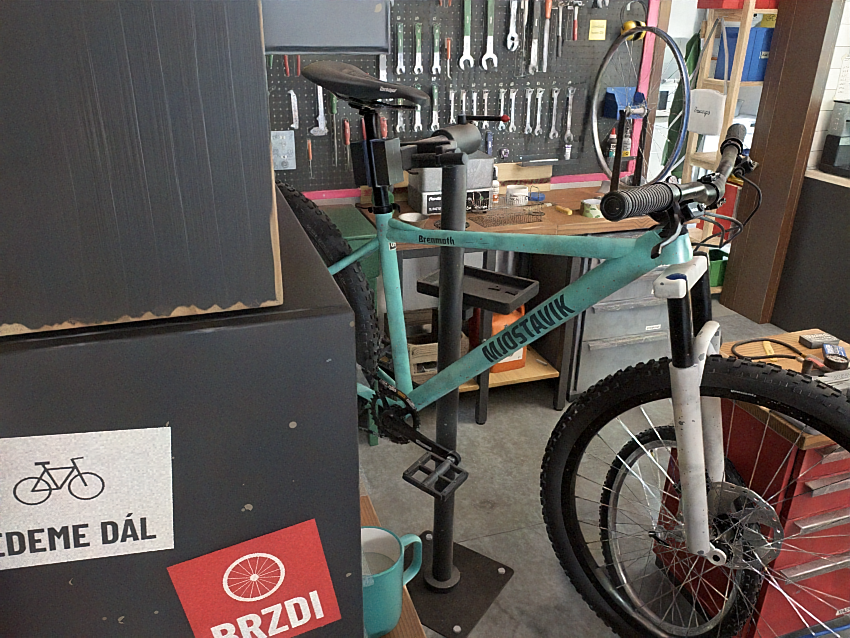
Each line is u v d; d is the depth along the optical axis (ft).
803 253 12.057
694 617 6.555
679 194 2.834
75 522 0.826
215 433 0.841
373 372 5.064
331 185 9.267
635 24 9.455
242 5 0.696
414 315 10.107
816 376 5.282
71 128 0.690
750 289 12.978
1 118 0.668
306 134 8.905
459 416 9.803
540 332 4.094
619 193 2.480
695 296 3.742
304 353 0.838
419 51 8.880
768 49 12.137
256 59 0.719
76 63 0.670
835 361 5.643
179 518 0.871
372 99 4.306
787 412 3.462
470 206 8.905
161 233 0.756
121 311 0.775
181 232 0.763
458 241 4.216
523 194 9.409
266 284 0.817
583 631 6.390
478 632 6.366
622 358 9.964
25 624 0.859
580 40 9.595
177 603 0.920
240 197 0.768
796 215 12.104
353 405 0.888
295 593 0.976
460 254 5.466
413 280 10.289
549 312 4.000
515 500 8.112
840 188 11.220
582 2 9.395
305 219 4.845
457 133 5.026
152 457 0.825
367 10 0.797
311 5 0.777
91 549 0.846
